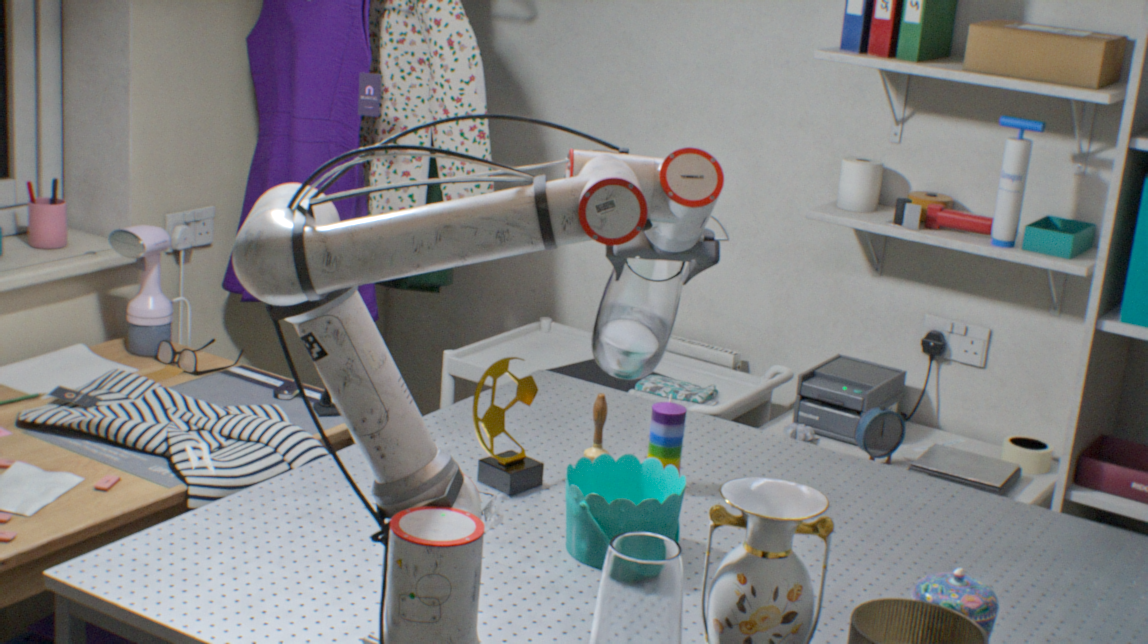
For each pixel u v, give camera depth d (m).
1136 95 2.885
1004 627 2.406
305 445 2.995
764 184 3.706
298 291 1.878
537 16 3.944
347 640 2.199
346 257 1.859
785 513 2.052
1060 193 3.345
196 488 2.803
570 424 3.083
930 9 3.221
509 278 4.149
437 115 3.543
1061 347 3.409
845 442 3.441
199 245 3.744
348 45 3.454
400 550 1.968
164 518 2.833
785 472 2.937
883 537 2.690
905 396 3.623
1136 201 3.067
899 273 3.572
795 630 2.009
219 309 3.848
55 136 3.590
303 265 1.857
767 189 3.704
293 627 2.221
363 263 1.862
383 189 1.934
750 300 3.786
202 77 3.633
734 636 2.012
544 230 1.861
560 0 3.900
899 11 3.252
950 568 2.593
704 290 3.847
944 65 3.221
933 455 3.316
